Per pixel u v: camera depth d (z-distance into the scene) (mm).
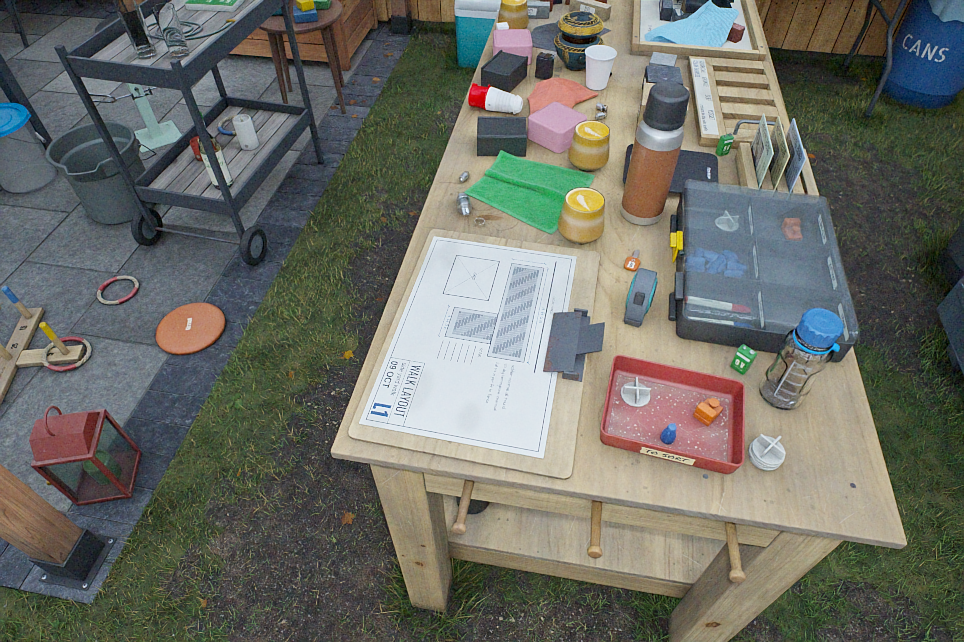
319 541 1662
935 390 1976
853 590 1579
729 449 894
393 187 2695
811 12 3326
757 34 1727
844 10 3290
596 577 1425
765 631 1514
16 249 2433
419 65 3426
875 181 2735
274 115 2643
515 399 948
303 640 1501
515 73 1562
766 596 1108
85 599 1562
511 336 1031
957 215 2576
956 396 1976
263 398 1965
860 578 1590
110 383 2007
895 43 3122
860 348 2105
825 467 881
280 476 1788
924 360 2072
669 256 1172
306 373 2020
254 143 2460
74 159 2493
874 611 1545
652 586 1407
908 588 1580
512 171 1348
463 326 1046
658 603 1536
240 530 1682
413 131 2989
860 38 3261
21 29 3536
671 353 1017
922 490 1759
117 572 1604
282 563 1623
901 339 2132
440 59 3479
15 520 1357
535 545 1409
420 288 1105
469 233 1215
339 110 3123
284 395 1973
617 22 1854
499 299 1087
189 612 1541
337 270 2342
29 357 2048
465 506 926
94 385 2001
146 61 1940
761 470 878
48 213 2581
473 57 3365
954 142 2940
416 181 2724
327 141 2937
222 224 2534
